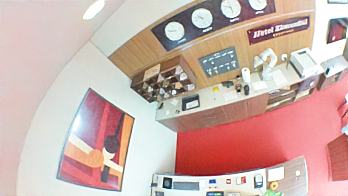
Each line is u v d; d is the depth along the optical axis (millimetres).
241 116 2082
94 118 1294
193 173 2166
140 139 1896
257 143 1825
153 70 1749
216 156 2145
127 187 1321
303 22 784
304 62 1007
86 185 853
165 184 1606
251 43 1302
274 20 980
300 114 1501
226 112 1979
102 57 1632
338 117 746
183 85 1807
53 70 662
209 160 2171
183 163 2418
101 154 1210
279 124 1728
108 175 1165
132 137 1764
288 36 1074
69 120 1001
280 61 1446
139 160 1717
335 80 968
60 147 805
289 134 1496
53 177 587
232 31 1257
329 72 931
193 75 1879
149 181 1708
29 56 188
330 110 972
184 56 1650
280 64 1491
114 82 1754
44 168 545
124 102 1836
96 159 1125
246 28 1183
